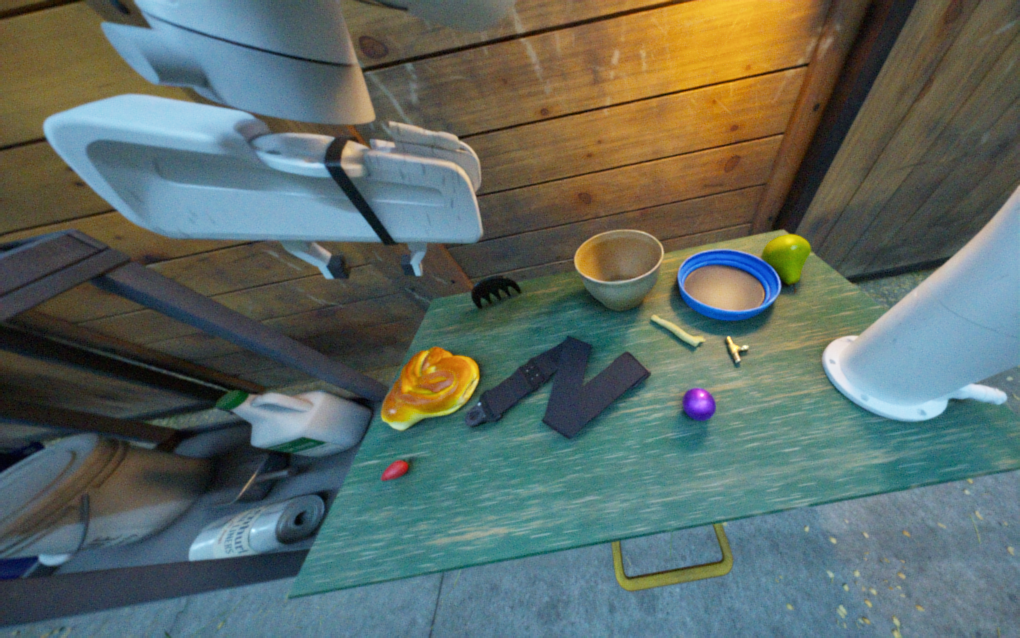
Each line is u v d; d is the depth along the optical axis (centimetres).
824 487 26.8
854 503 64.8
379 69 48.2
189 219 15.7
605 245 49.5
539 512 28.9
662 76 54.4
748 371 36.5
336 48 13.5
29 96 44.7
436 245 75.0
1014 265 18.1
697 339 40.1
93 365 84.9
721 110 60.5
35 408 64.4
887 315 28.1
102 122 11.9
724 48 52.3
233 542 54.7
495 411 36.7
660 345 41.6
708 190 75.5
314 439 66.1
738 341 40.0
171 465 69.0
